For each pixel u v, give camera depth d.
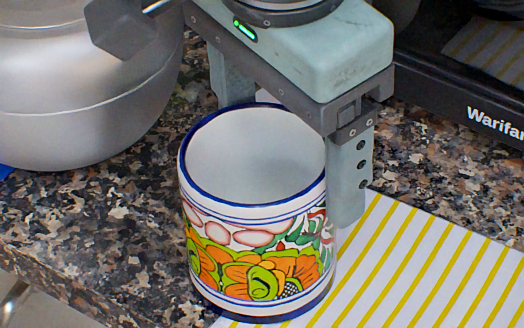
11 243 0.787
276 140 0.751
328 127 0.634
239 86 0.735
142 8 0.607
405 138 0.854
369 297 0.758
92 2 0.609
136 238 0.790
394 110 0.873
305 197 0.685
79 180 0.824
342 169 0.664
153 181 0.824
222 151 0.750
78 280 0.767
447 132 0.859
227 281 0.721
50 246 0.785
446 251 0.783
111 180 0.824
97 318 0.778
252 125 0.744
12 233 0.792
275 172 0.769
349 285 0.764
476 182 0.827
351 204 0.696
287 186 0.774
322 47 0.610
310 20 0.619
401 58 0.830
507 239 0.794
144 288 0.763
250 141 0.753
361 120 0.647
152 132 0.855
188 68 0.900
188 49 0.914
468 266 0.775
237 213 0.681
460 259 0.779
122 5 0.596
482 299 0.758
